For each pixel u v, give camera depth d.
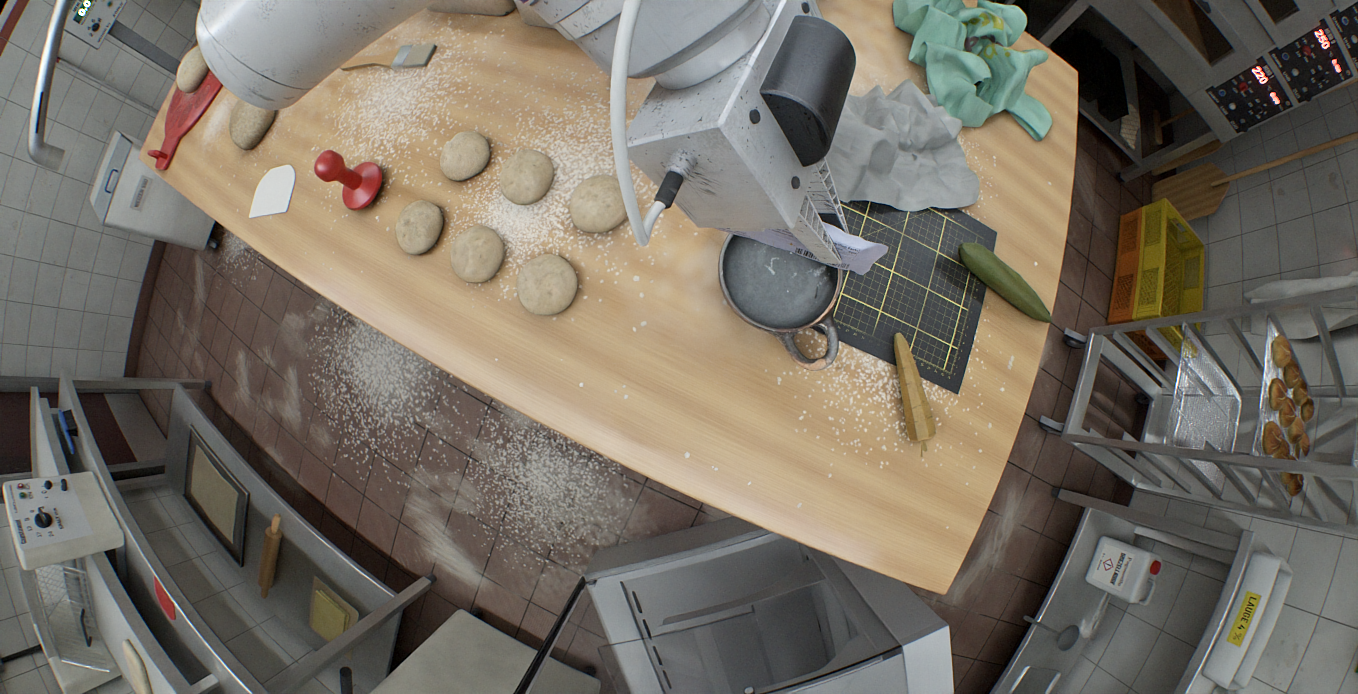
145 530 0.848
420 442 1.333
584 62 0.450
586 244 0.441
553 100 0.448
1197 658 0.443
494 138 0.447
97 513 0.408
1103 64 1.109
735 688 1.120
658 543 1.249
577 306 0.438
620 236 0.441
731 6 0.117
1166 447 0.736
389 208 0.445
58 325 0.690
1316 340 0.452
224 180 0.453
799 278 0.421
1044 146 0.443
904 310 0.433
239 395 1.345
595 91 0.448
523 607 1.310
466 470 1.329
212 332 1.358
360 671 1.083
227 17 0.092
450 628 1.095
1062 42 1.197
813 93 0.149
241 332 1.356
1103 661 0.963
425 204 0.421
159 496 1.044
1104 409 1.318
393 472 1.329
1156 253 1.094
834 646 0.950
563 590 1.312
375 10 0.143
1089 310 1.334
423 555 1.318
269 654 0.937
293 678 0.590
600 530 1.319
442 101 0.450
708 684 1.121
